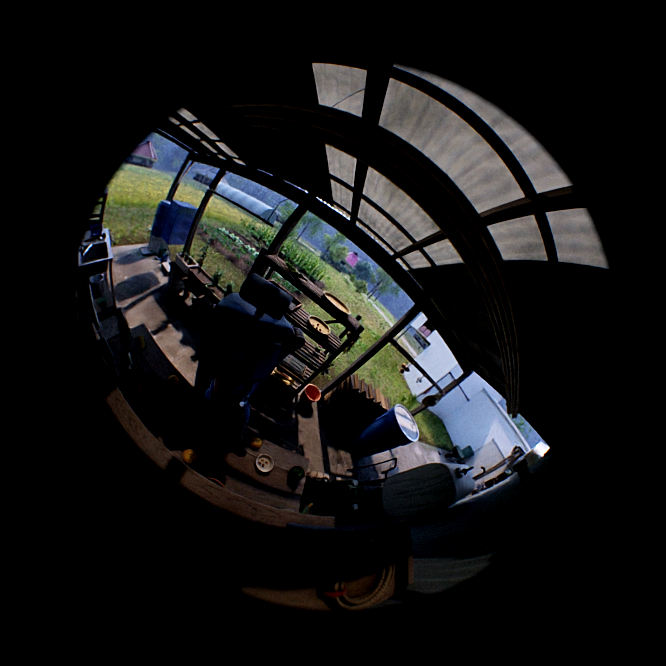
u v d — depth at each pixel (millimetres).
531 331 379
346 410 2053
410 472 880
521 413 714
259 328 552
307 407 1957
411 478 819
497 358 978
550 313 206
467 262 331
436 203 230
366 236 1219
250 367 640
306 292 1183
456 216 216
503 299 271
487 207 234
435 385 1900
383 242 1270
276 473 539
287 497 449
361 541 86
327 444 1658
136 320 622
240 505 162
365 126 100
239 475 403
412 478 813
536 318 286
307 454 1370
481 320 898
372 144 157
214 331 460
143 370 308
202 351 568
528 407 627
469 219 189
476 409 4814
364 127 103
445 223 272
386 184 535
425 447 3098
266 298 456
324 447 1592
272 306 473
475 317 971
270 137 348
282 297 486
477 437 3837
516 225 172
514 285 375
